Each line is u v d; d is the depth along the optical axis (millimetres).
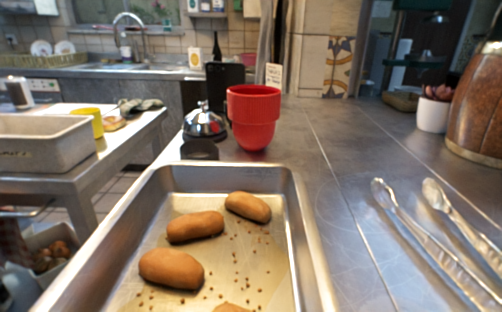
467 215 294
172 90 2006
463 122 416
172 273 192
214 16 2148
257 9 1377
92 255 183
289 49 1112
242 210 269
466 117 410
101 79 1978
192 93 2346
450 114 451
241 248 236
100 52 2453
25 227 1217
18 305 956
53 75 1963
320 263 179
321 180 356
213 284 202
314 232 207
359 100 781
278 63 1131
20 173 593
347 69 766
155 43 2429
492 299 178
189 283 191
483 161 406
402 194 330
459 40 3462
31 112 1000
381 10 3312
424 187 325
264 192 317
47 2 2199
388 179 363
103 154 690
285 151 439
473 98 396
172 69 2398
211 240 244
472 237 247
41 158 574
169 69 2399
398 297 201
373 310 191
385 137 509
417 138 508
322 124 571
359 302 196
